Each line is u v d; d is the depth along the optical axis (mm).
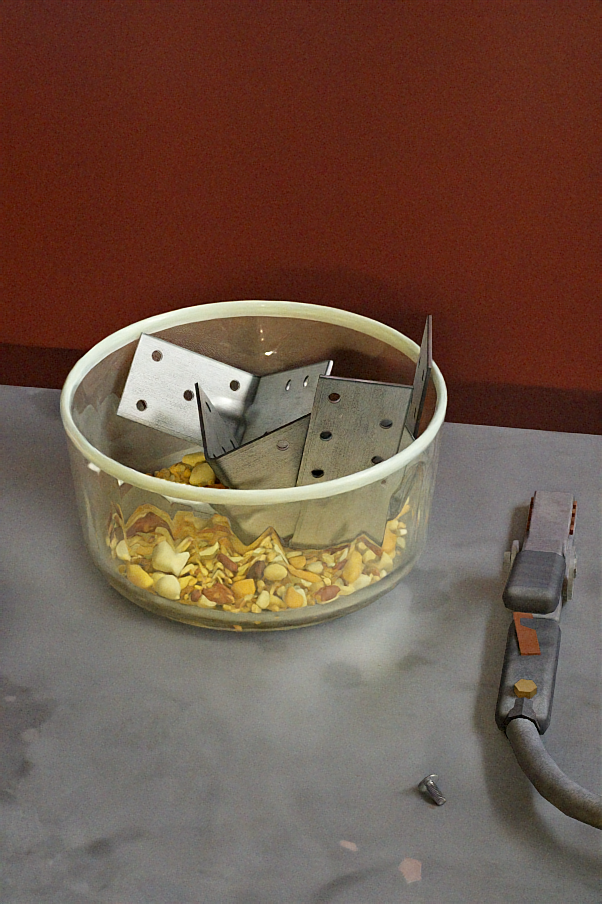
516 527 1005
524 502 1023
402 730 881
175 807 843
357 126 1208
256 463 941
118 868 814
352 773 859
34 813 841
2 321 1314
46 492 1033
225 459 938
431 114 1194
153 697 901
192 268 1276
